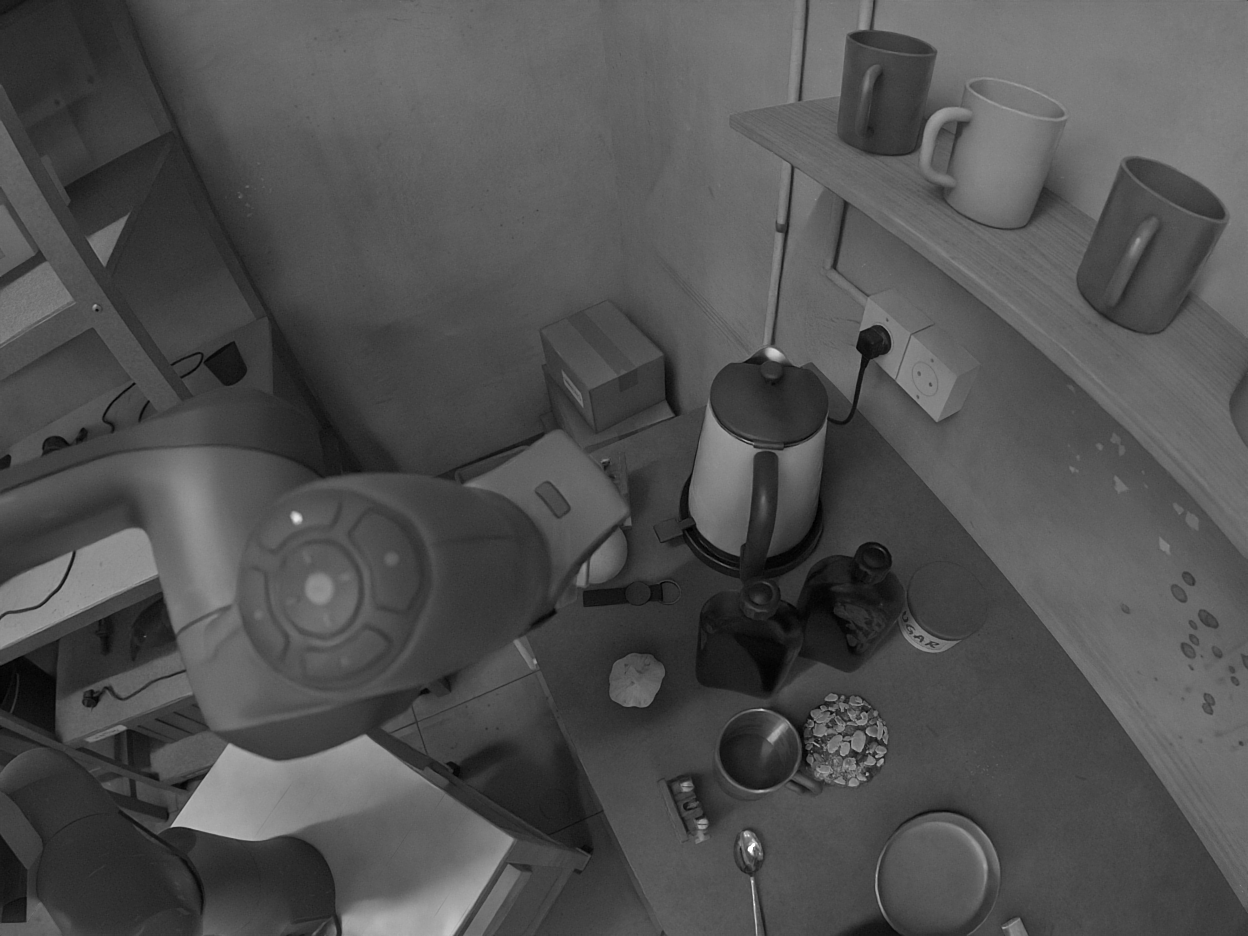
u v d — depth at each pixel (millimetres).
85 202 675
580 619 683
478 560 219
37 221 406
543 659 655
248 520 234
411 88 1009
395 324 1369
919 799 528
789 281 892
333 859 609
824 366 897
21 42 572
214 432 236
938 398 631
